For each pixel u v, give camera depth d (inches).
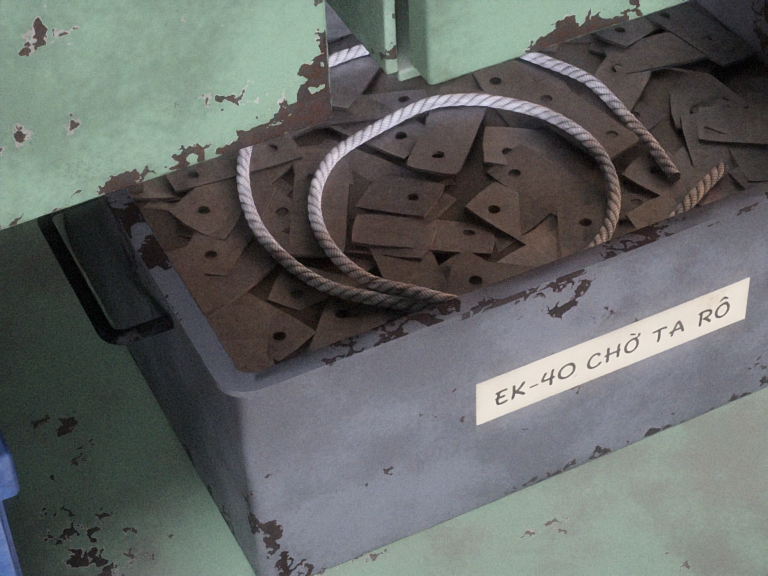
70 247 46.61
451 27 21.88
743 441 41.53
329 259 40.93
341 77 45.14
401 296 39.27
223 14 20.29
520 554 39.46
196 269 40.42
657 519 40.03
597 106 44.21
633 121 43.36
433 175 42.83
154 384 42.26
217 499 40.09
